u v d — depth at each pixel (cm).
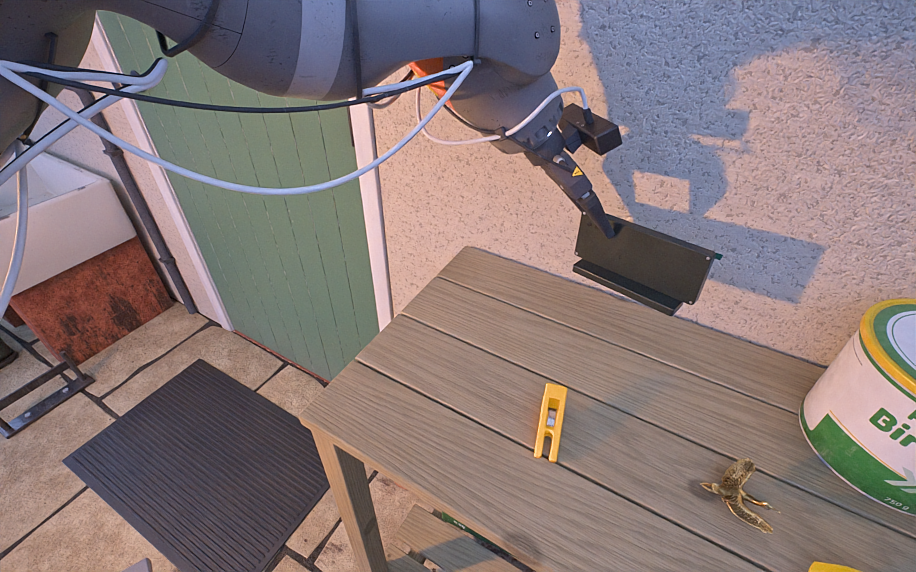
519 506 50.8
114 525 128.0
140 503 132.2
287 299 148.3
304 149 102.6
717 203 63.3
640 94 60.6
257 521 128.8
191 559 121.0
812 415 57.1
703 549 47.7
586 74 62.7
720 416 60.5
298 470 140.3
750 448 56.9
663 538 48.4
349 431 57.9
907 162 50.6
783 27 49.7
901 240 54.8
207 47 31.0
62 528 127.2
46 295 155.5
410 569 105.2
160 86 117.9
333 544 125.1
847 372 51.9
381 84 81.2
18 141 32.6
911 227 53.6
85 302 167.1
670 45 55.9
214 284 172.6
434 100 77.4
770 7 49.3
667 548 47.7
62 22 27.2
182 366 173.1
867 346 48.8
